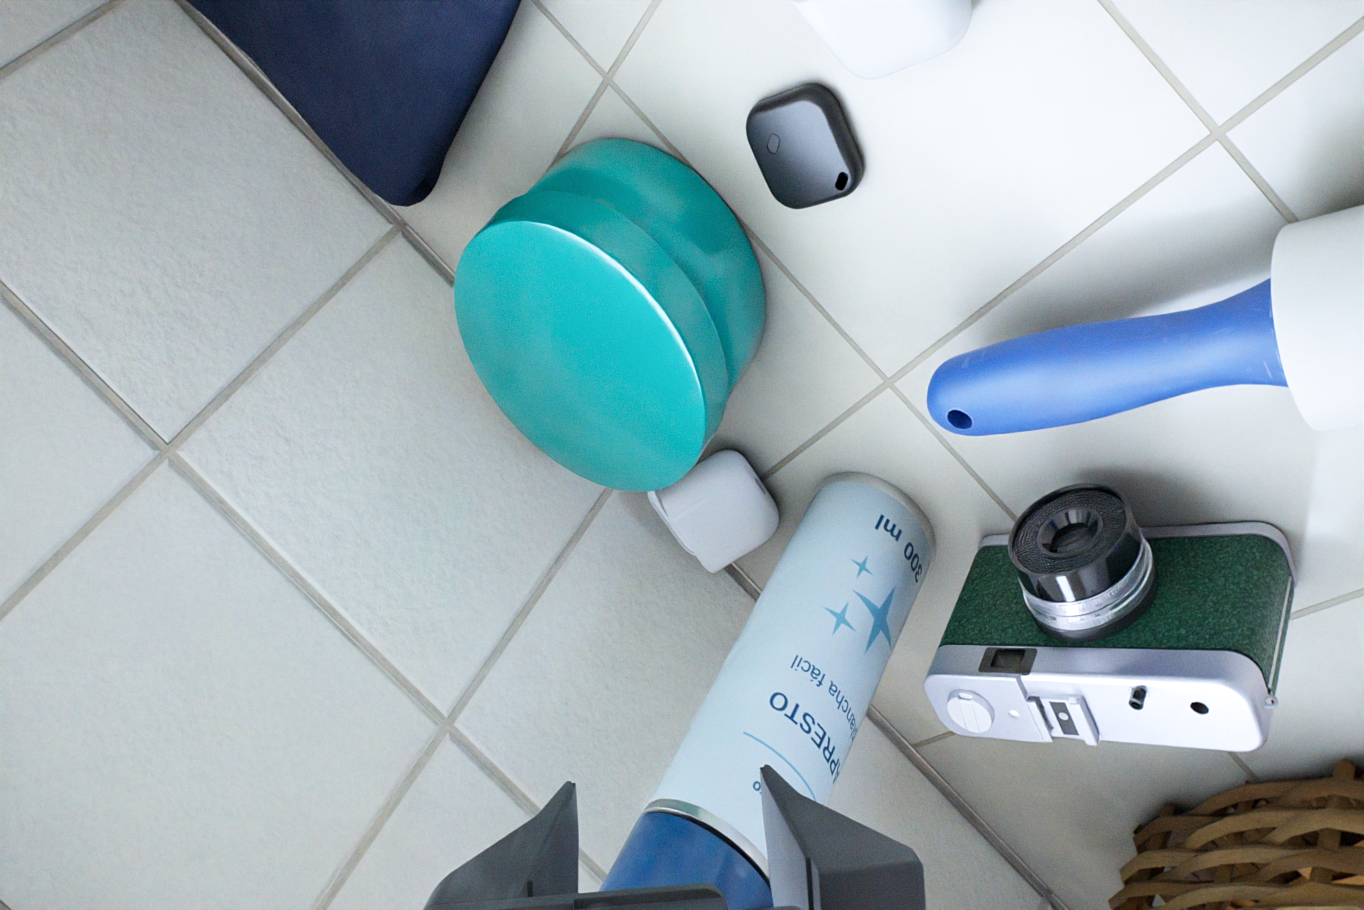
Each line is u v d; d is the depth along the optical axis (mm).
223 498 458
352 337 511
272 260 505
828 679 421
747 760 397
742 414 497
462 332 462
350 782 443
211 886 408
